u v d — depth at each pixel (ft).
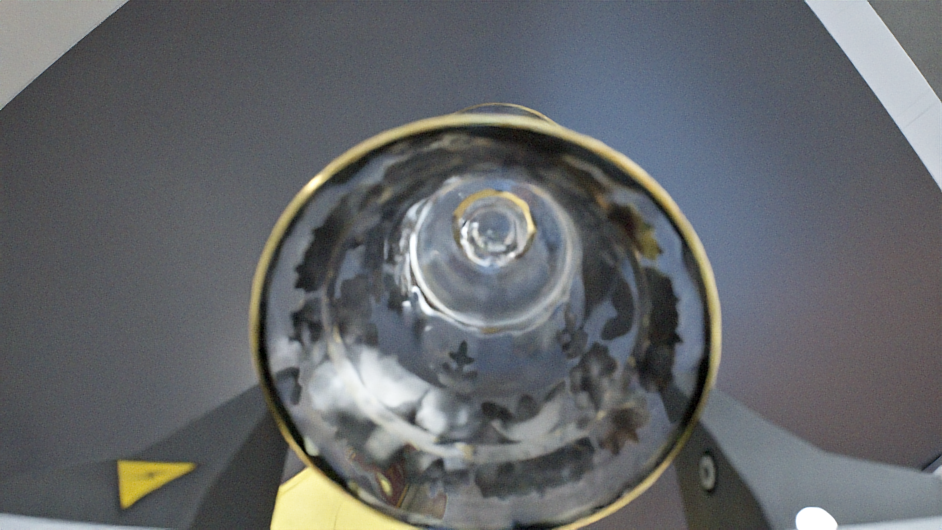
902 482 0.290
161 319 1.007
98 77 1.034
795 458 0.320
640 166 0.974
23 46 0.965
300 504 0.716
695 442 0.377
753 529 0.288
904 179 0.948
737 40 0.974
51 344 1.017
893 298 0.941
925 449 0.926
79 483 0.290
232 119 1.015
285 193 1.004
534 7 0.995
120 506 0.276
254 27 1.021
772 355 0.949
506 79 0.992
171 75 1.026
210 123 1.017
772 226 0.958
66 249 1.023
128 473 0.301
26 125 1.039
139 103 1.027
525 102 0.988
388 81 1.003
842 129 0.958
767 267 0.955
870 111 0.956
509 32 0.995
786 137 0.962
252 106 1.014
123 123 1.027
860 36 0.972
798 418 0.942
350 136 1.002
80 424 1.008
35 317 1.021
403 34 1.005
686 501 0.390
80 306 1.017
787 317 0.950
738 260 0.958
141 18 1.035
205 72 1.022
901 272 0.942
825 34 0.966
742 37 0.973
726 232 0.961
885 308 0.941
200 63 1.024
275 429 0.398
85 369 1.011
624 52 0.983
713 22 0.977
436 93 0.997
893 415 0.932
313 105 1.008
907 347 0.936
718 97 0.971
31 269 1.026
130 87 1.030
